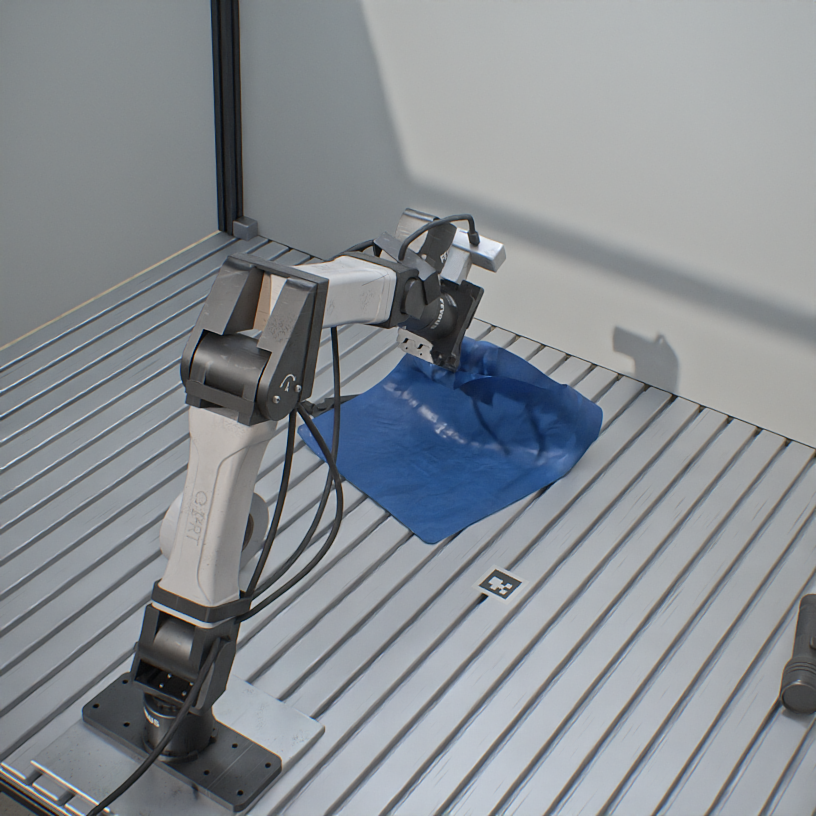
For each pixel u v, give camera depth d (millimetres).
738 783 1330
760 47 1595
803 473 1777
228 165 2114
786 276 1712
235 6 1988
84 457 1685
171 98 1987
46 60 1758
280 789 1287
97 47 1826
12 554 1537
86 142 1872
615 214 1807
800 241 1680
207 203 2146
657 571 1580
